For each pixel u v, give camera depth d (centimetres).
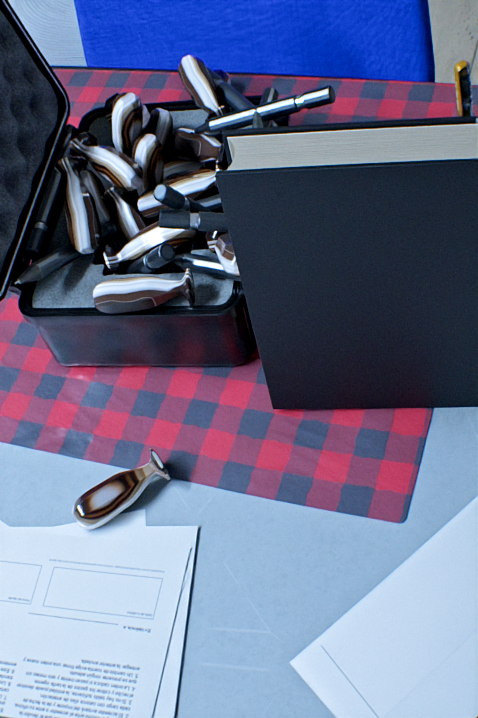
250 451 79.3
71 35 194.5
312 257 66.7
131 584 74.5
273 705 67.4
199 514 77.1
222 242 76.4
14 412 86.5
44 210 86.9
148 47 124.2
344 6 111.5
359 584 71.1
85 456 82.3
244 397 82.3
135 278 78.7
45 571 76.6
